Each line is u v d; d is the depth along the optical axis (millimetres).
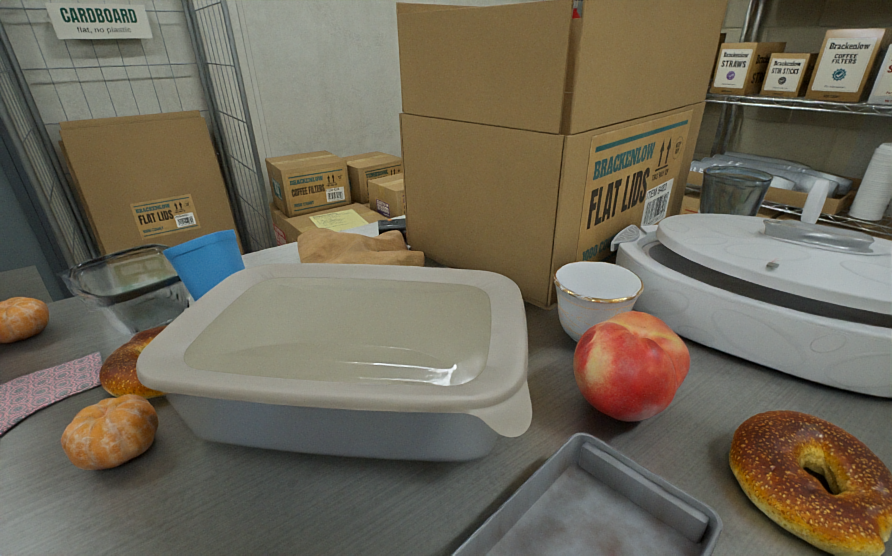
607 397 345
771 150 2256
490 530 271
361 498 316
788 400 393
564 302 448
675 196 691
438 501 313
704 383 415
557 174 455
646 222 642
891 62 1563
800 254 429
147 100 2003
